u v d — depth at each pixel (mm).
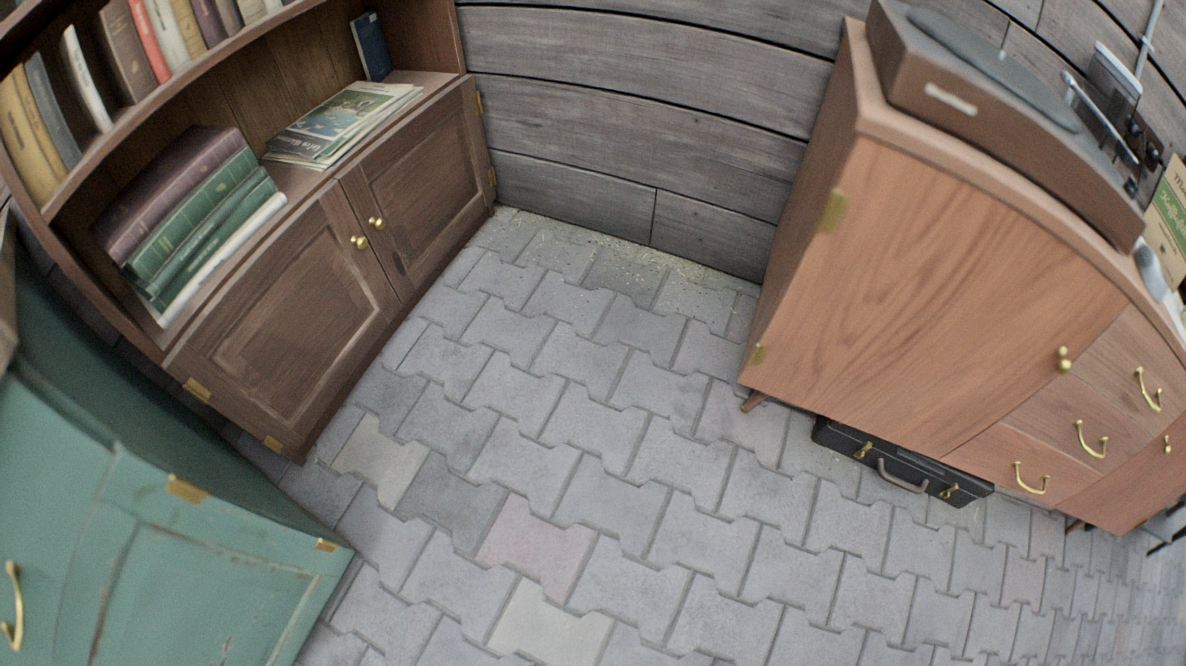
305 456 905
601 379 1002
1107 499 426
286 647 558
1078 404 380
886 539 764
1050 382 396
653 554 789
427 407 974
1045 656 495
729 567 766
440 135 928
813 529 791
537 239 1254
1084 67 286
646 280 1157
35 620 117
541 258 1212
